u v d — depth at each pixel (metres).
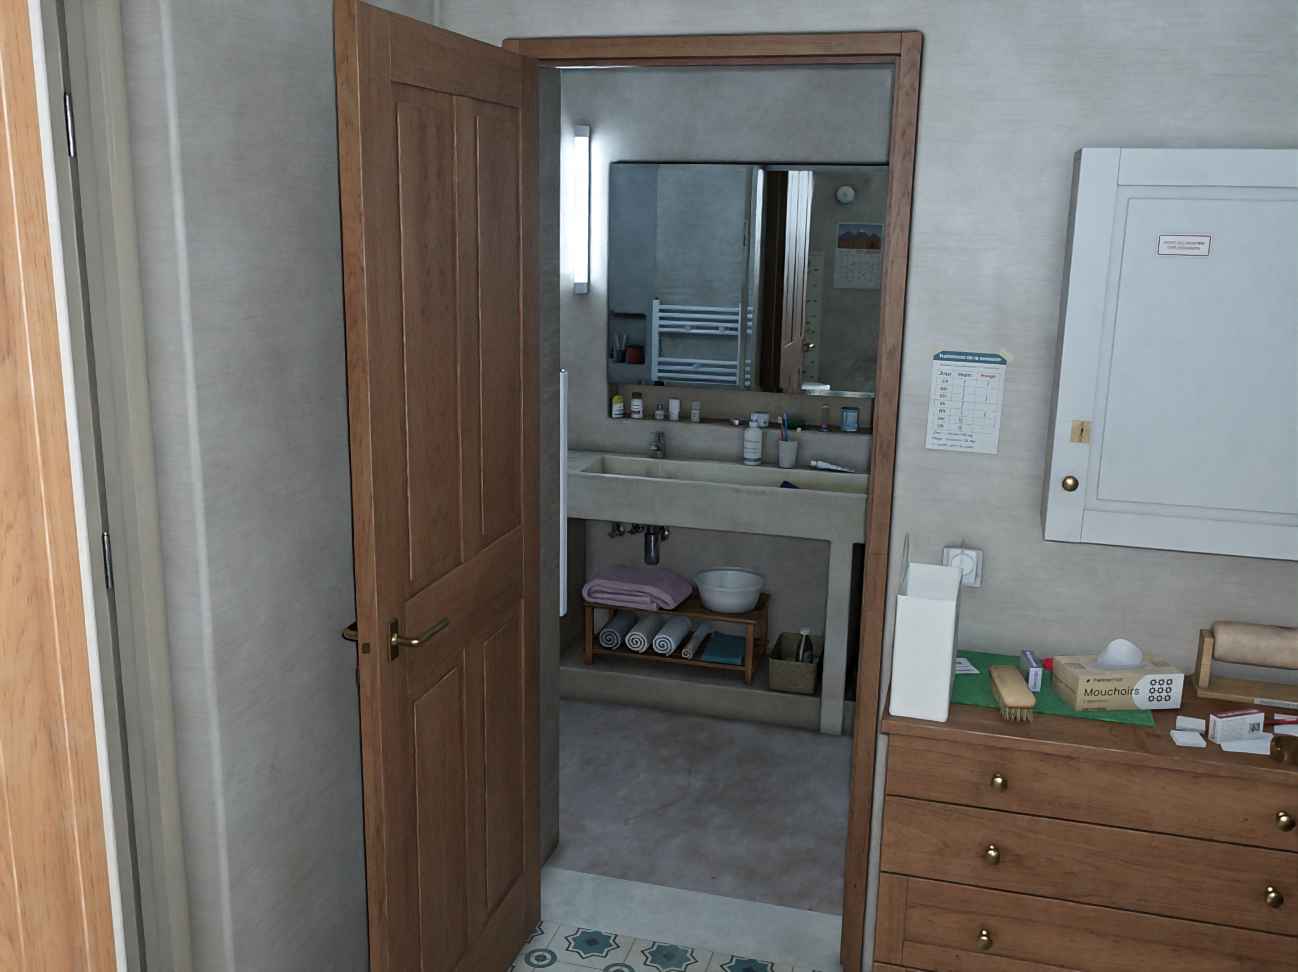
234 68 2.005
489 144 2.425
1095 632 2.595
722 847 3.507
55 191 0.837
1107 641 2.592
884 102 4.148
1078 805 2.252
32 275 0.751
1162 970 2.284
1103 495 2.325
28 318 0.751
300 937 2.438
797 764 4.036
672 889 3.286
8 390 0.757
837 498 4.081
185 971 2.206
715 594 4.382
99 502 2.011
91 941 0.852
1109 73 2.357
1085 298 2.256
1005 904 2.333
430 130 2.168
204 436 2.004
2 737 0.774
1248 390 2.217
